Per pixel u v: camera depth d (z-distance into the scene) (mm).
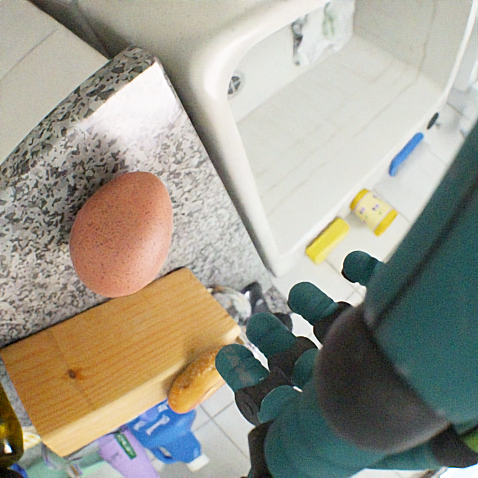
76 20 348
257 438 57
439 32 501
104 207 160
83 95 150
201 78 181
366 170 618
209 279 413
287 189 638
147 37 201
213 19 166
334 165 635
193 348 275
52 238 186
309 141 665
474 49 496
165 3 195
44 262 194
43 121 152
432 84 635
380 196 703
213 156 285
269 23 177
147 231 166
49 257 194
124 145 178
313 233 605
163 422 506
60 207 175
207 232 323
